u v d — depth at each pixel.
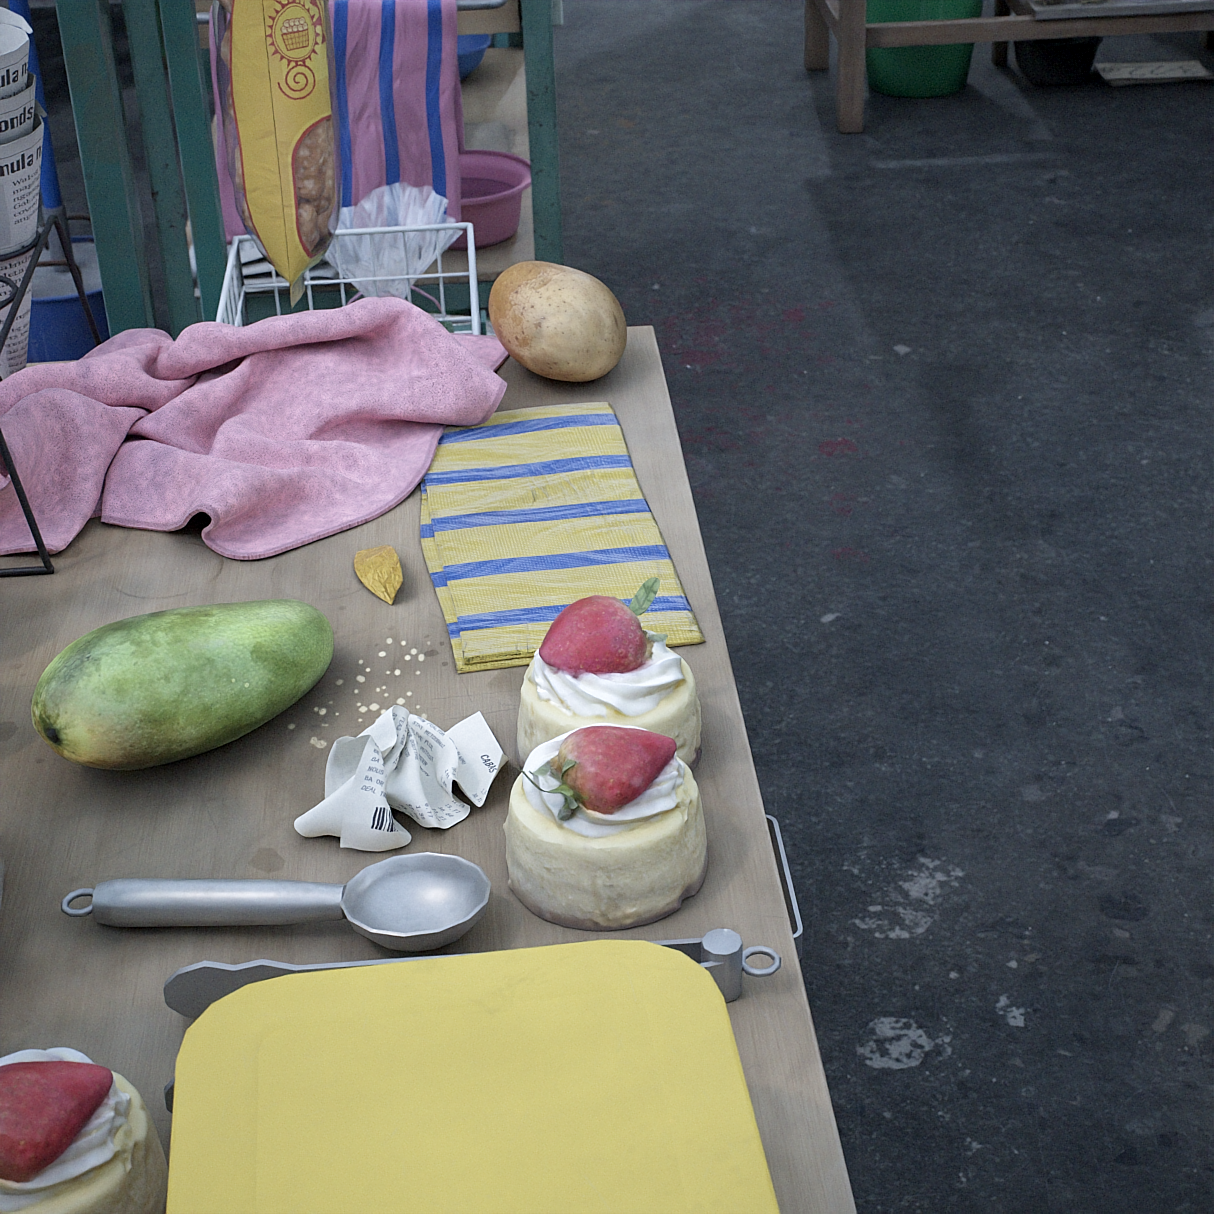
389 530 1.081
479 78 3.024
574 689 0.865
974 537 2.553
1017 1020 1.837
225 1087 0.632
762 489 2.672
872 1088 1.772
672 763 0.812
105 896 0.810
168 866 0.851
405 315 1.158
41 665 0.981
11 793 0.896
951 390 2.897
